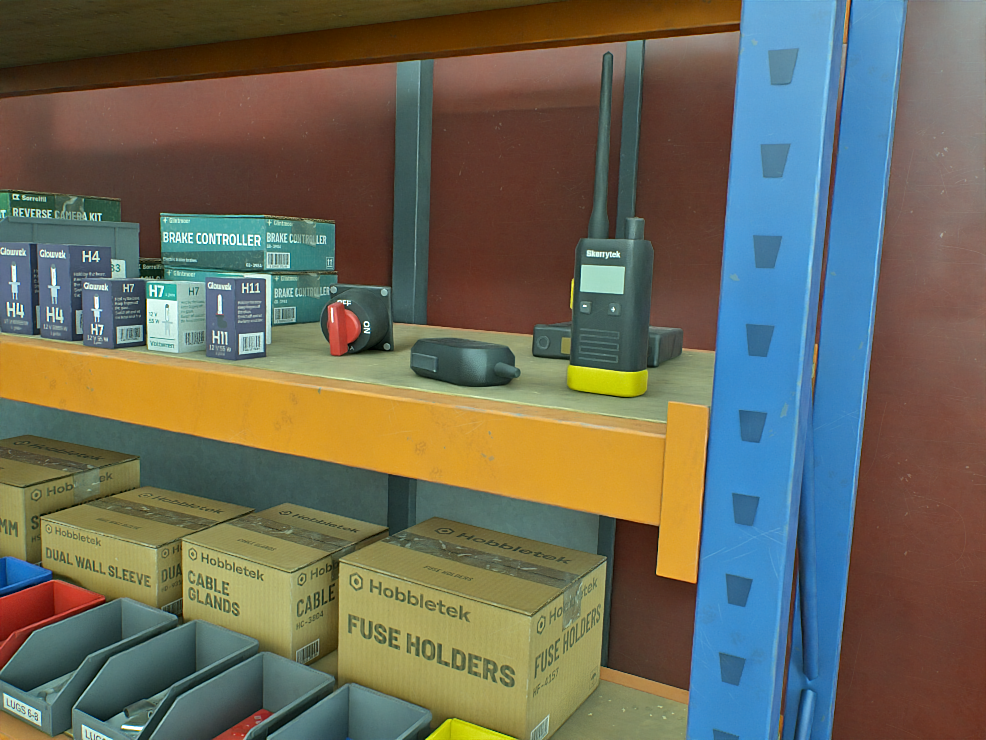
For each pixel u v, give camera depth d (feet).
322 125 5.152
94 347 2.649
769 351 1.550
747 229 1.546
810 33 1.460
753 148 1.526
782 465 1.561
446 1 3.318
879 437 3.652
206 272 3.607
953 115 3.390
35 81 4.868
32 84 4.884
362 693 2.868
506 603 2.875
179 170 5.791
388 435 1.998
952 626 3.591
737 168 1.543
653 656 4.277
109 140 6.106
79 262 2.743
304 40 3.891
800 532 2.477
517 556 3.326
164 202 5.897
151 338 2.605
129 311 2.645
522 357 2.780
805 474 2.282
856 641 3.789
